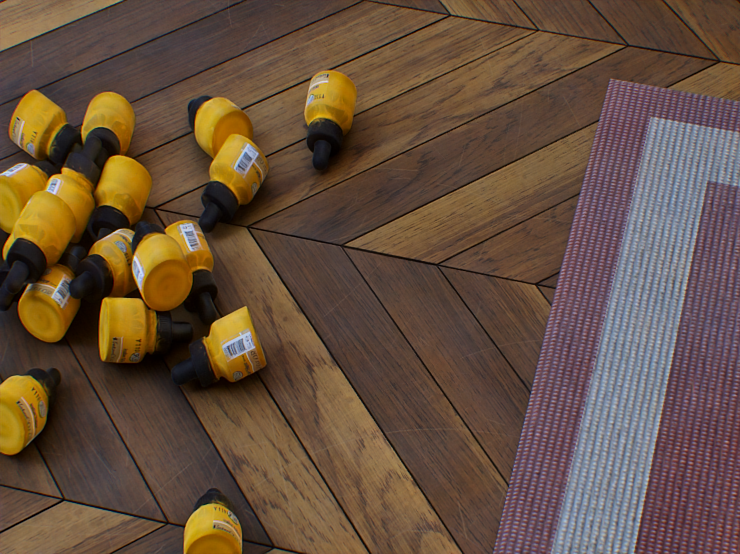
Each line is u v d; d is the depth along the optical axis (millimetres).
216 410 1989
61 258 2058
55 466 1951
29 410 1935
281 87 2280
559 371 2001
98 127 2168
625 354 2012
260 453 1954
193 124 2211
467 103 2256
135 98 2275
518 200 2158
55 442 1969
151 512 1913
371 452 1951
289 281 2094
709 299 2055
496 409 1980
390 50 2315
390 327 2050
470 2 2363
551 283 2082
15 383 1945
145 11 2368
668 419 1959
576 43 2313
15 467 1951
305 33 2337
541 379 1997
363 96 2268
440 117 2243
